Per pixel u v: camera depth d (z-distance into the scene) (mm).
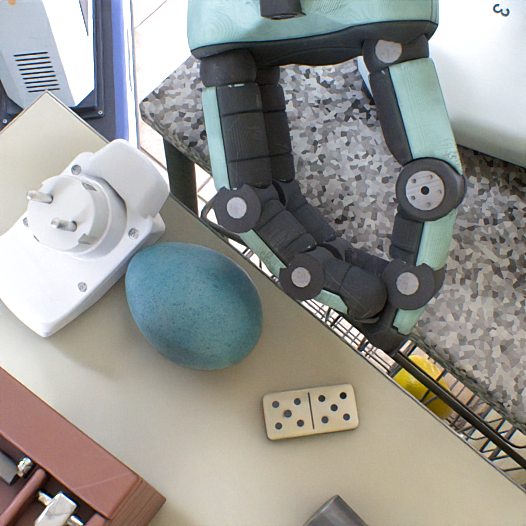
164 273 416
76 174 451
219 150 380
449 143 362
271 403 444
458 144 474
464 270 458
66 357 456
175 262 419
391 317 378
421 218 363
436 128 359
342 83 494
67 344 458
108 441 442
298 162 476
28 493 293
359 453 444
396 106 360
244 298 416
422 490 439
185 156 535
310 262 373
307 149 479
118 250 443
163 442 443
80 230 413
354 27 351
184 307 407
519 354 444
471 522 434
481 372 440
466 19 474
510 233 466
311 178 473
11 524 295
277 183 405
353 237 463
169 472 438
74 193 414
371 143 481
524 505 437
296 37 375
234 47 372
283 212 382
